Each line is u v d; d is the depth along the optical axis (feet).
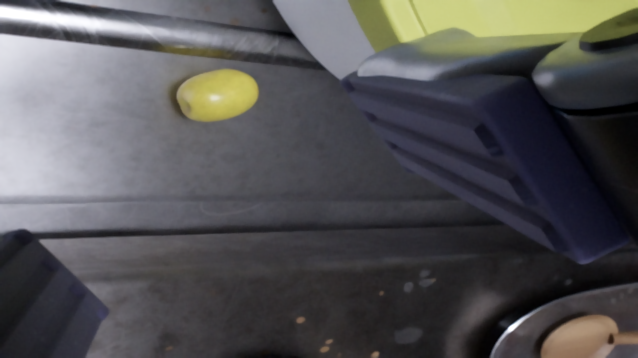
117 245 0.645
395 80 0.176
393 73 0.184
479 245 0.808
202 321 0.604
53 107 0.651
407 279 0.713
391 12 0.467
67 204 0.692
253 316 0.629
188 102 0.668
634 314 0.939
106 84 0.669
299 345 0.667
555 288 0.844
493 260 0.773
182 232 0.766
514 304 0.814
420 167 0.203
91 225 0.711
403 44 0.204
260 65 0.744
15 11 0.602
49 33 0.623
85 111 0.666
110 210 0.717
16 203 0.669
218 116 0.679
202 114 0.672
